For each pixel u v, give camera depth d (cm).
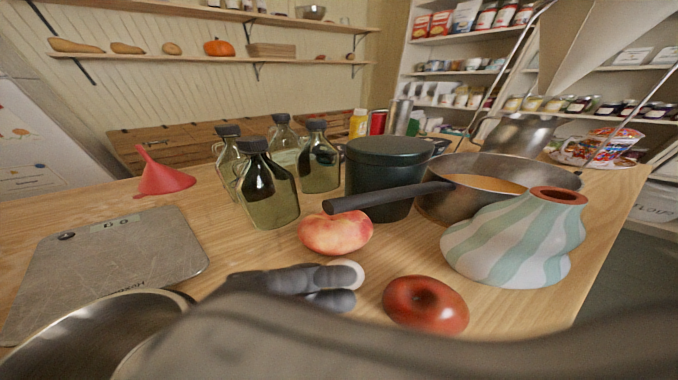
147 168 44.1
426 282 19.5
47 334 13.0
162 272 25.1
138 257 27.3
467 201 28.5
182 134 172.1
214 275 26.3
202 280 25.7
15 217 38.7
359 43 238.6
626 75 131.5
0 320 21.8
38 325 19.9
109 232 32.0
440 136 84.6
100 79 150.6
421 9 165.8
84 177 115.6
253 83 205.1
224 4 161.2
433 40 165.9
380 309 22.1
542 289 23.8
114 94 158.8
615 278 108.9
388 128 53.8
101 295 22.5
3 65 88.4
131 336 17.2
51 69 136.7
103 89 154.3
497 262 19.5
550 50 40.1
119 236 31.1
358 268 22.2
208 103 195.1
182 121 192.7
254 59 171.1
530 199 17.5
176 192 46.2
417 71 204.4
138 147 41.4
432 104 189.4
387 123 53.3
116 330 16.2
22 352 12.1
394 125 52.4
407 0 192.5
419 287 19.5
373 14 219.3
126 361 16.8
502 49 164.1
